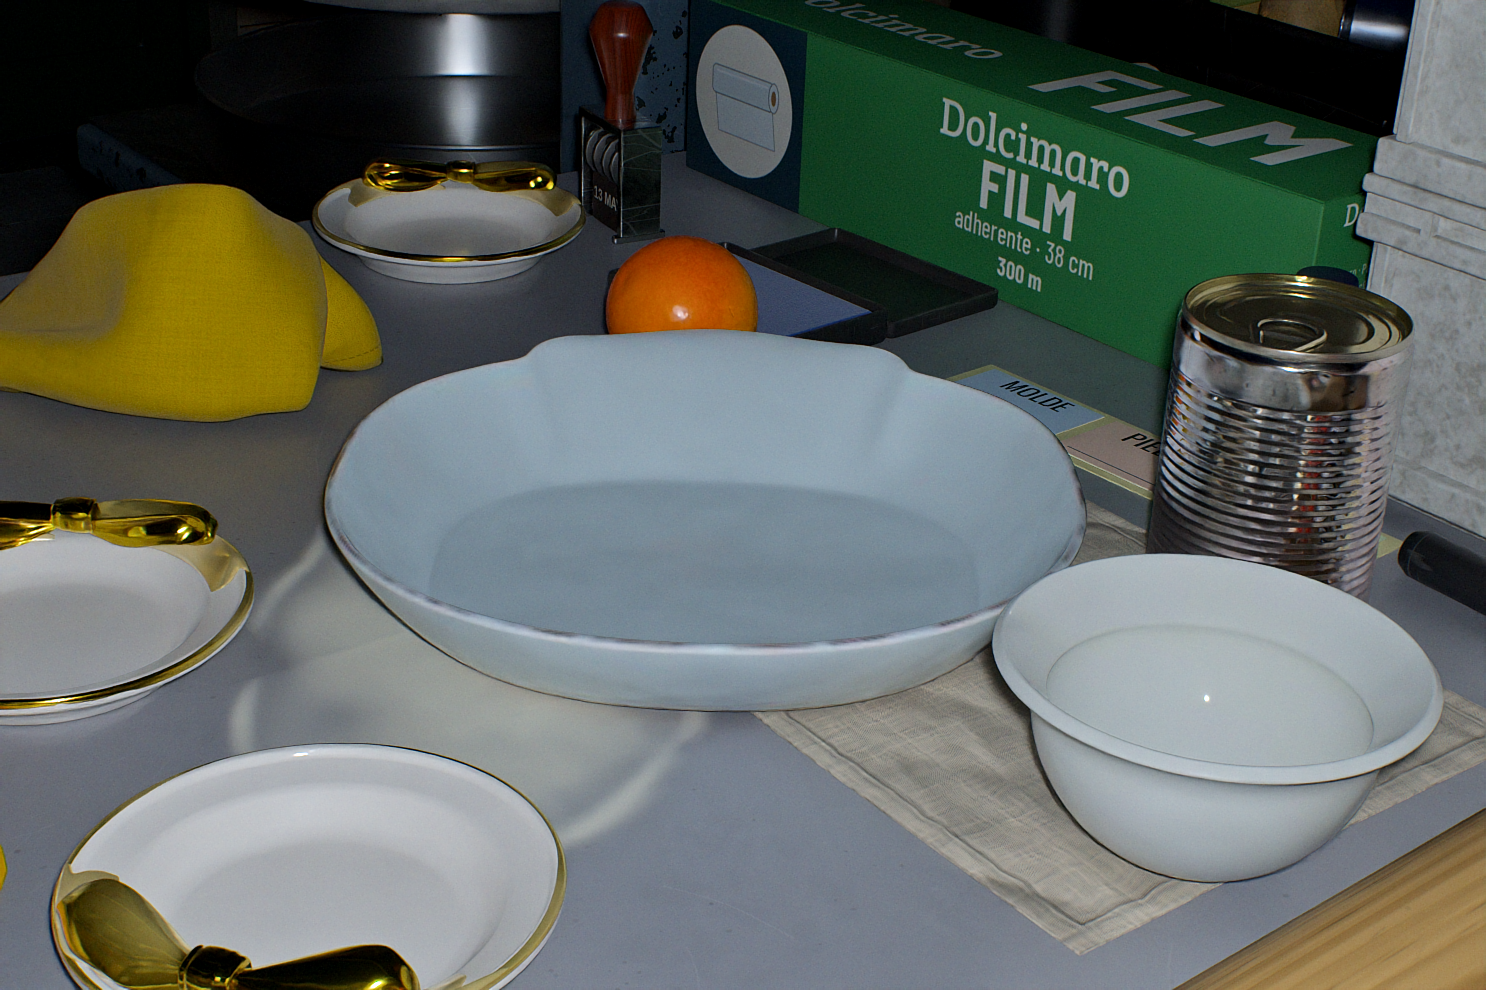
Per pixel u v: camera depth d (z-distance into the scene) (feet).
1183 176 2.984
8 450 2.714
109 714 2.172
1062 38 9.849
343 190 3.471
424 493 2.529
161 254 2.727
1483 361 2.554
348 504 2.352
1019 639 1.975
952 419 2.640
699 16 3.739
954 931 1.907
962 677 2.295
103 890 1.730
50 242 12.091
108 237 2.792
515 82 5.599
